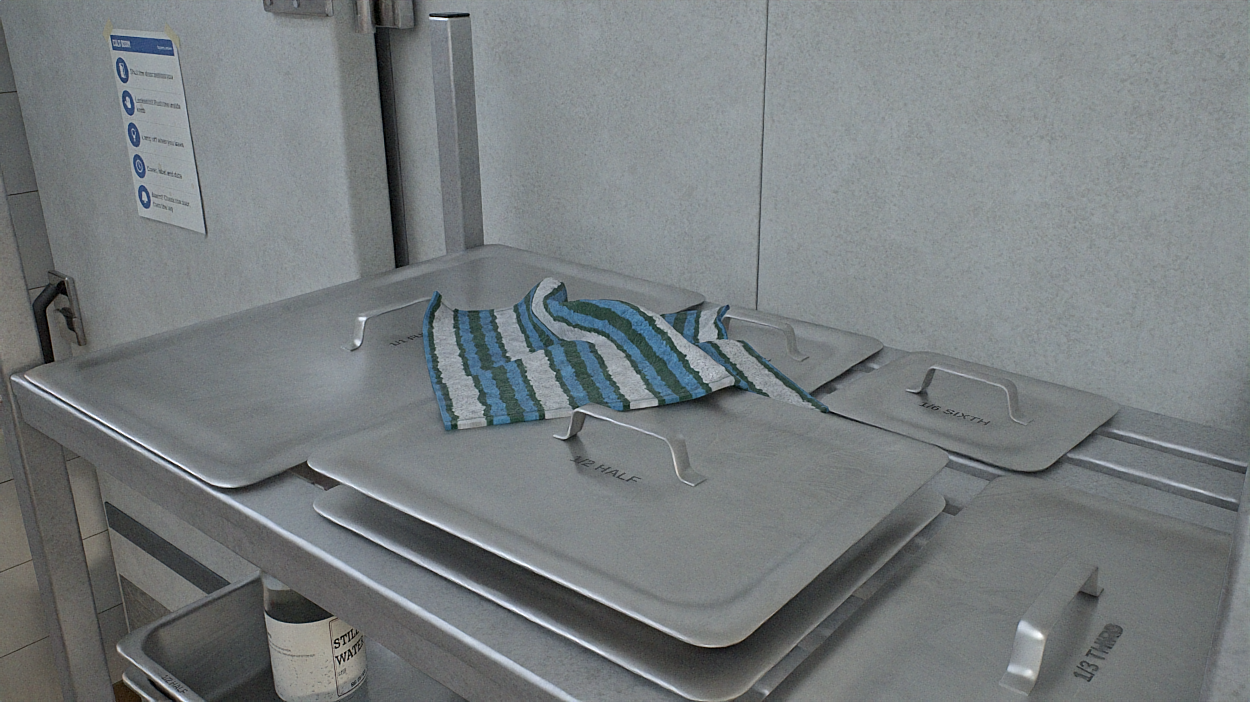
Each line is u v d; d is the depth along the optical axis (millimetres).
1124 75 846
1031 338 952
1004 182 930
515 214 1346
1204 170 828
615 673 546
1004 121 916
